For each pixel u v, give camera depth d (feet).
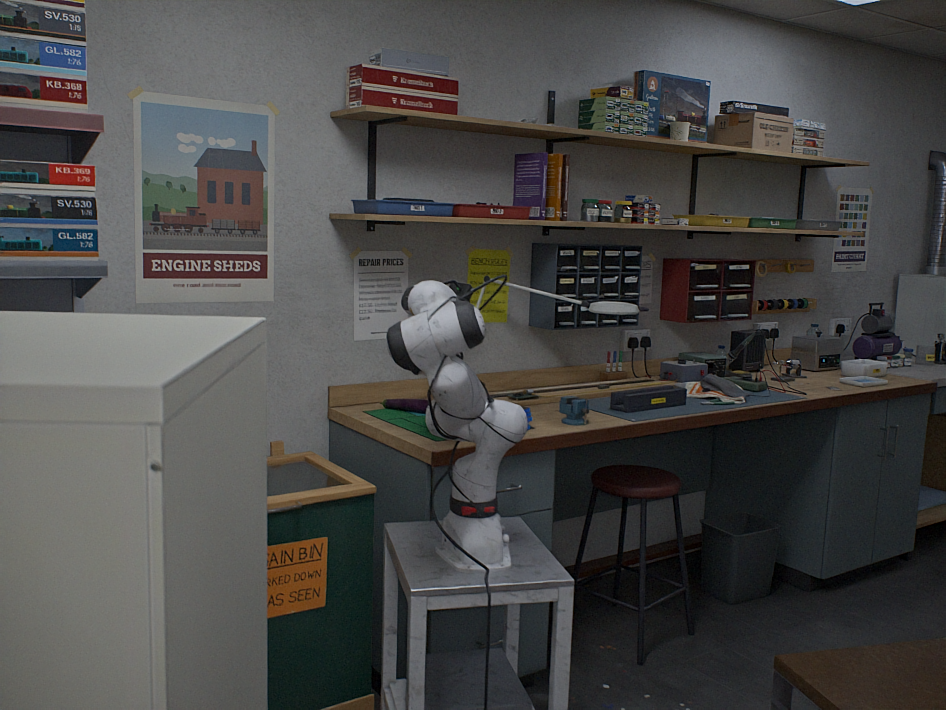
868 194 14.977
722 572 11.804
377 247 9.895
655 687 9.592
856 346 14.534
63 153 7.897
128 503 2.839
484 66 10.356
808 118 13.818
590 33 11.170
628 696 9.390
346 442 9.503
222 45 8.639
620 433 9.334
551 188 10.452
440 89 9.446
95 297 8.303
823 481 11.942
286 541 7.855
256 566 4.638
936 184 15.817
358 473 9.311
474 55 10.259
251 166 8.961
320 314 9.618
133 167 8.334
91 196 6.957
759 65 13.017
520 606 8.983
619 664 10.071
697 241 12.791
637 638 10.724
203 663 3.455
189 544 3.190
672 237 12.493
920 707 6.567
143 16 8.201
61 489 2.818
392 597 7.980
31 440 2.788
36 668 2.898
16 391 2.760
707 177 12.725
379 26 9.541
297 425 9.646
